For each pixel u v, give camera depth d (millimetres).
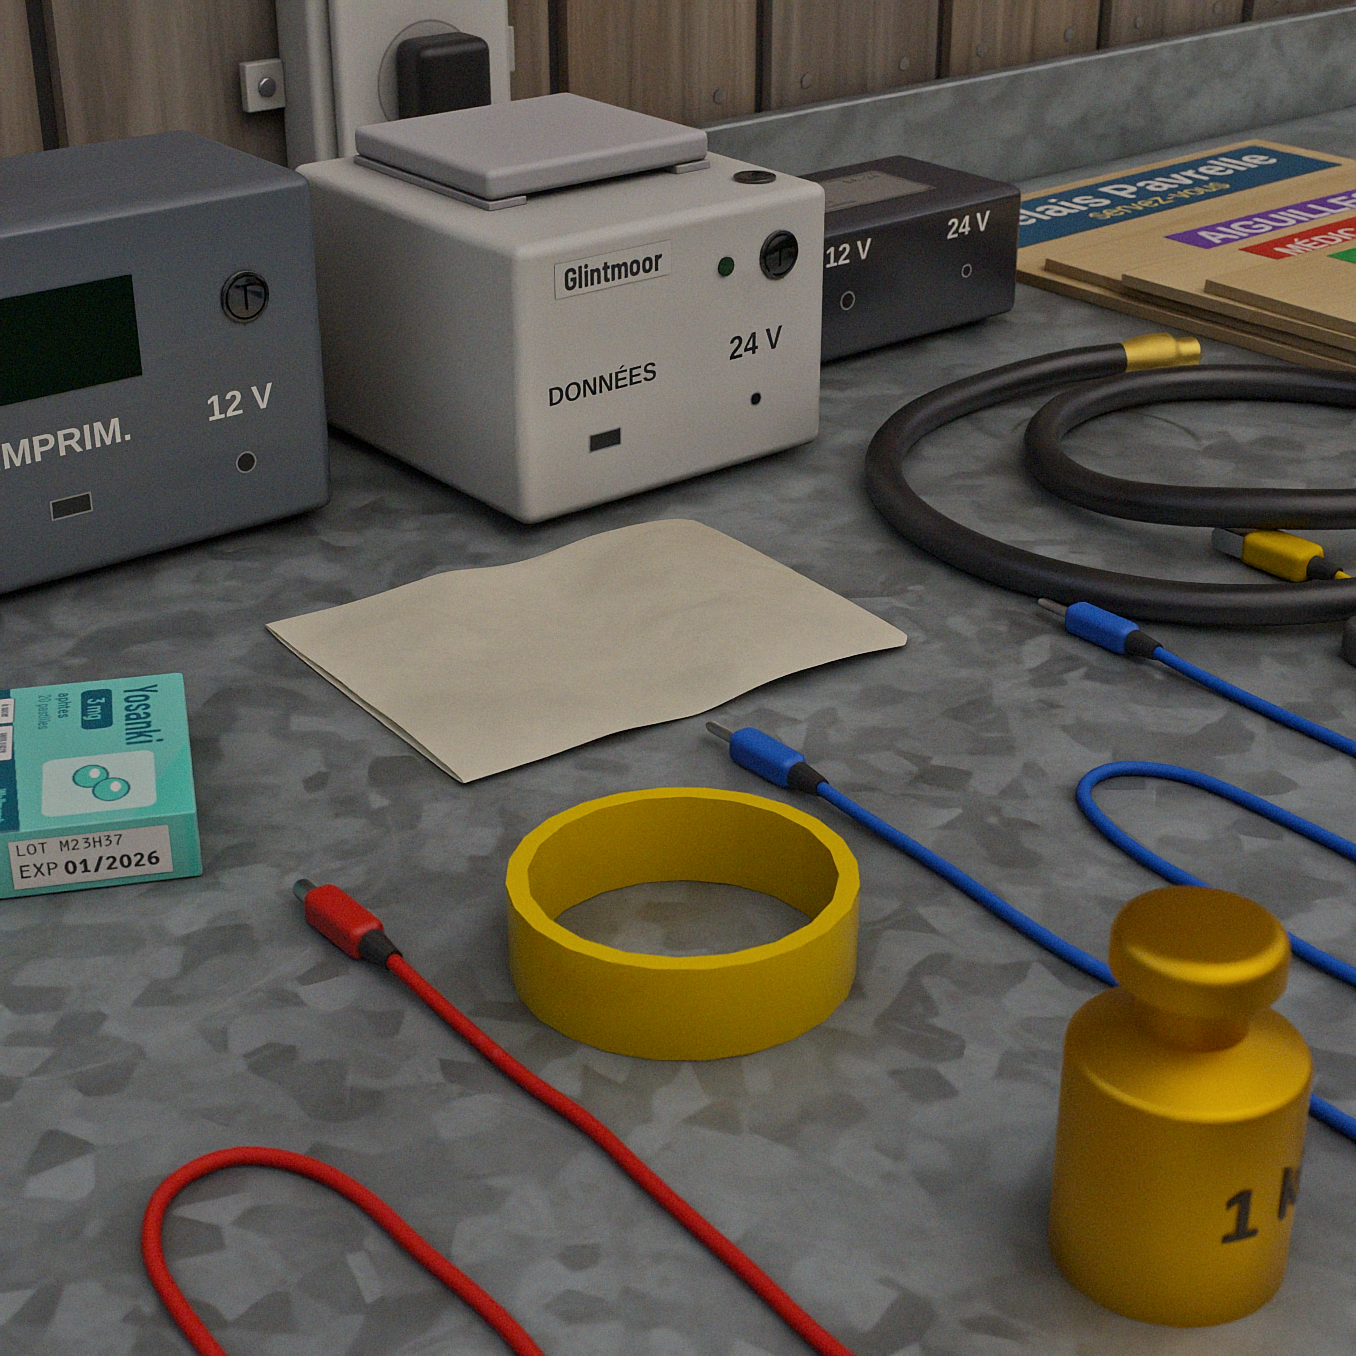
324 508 846
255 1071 535
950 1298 466
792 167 1169
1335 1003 559
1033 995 562
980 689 712
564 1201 493
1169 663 719
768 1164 504
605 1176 500
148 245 753
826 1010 552
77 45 930
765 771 656
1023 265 1106
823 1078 532
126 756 631
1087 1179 456
